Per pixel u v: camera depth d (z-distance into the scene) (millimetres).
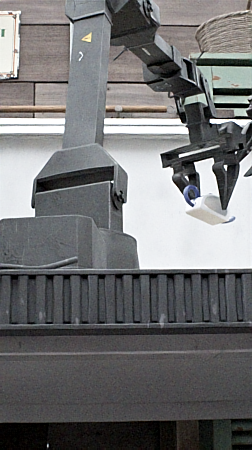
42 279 562
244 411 1795
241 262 1964
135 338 593
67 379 1210
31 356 596
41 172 854
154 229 1983
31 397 1572
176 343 594
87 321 558
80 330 556
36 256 624
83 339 591
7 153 2018
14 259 625
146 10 987
